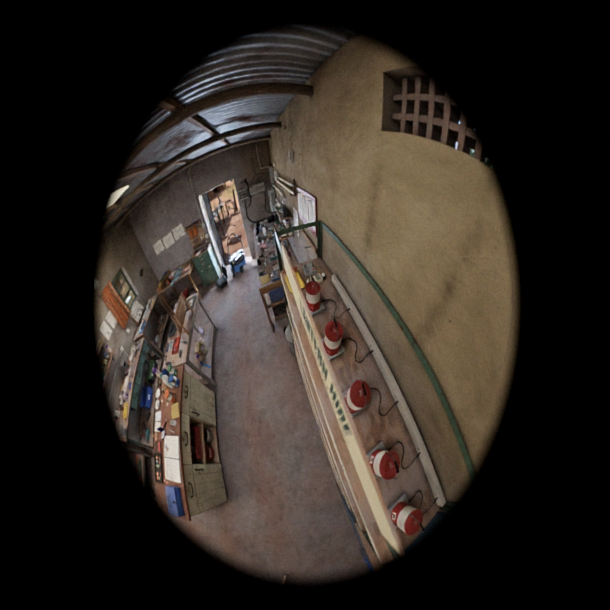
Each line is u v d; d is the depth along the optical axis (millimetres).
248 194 2977
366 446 460
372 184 454
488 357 136
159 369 1844
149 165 566
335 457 681
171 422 831
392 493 306
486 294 142
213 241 3289
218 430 1585
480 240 136
